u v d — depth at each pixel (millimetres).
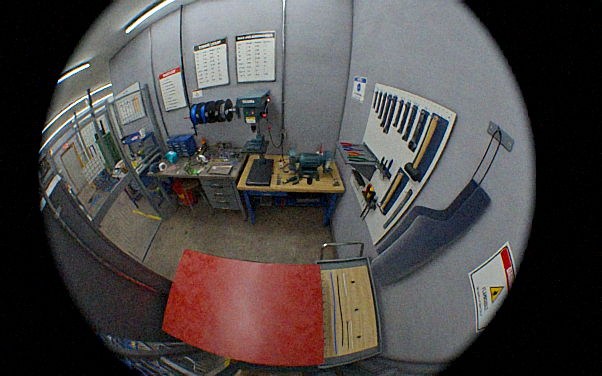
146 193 1549
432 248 345
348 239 1373
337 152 1898
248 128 1795
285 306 518
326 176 1699
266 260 1661
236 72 1329
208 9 757
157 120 1632
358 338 459
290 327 435
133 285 296
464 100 219
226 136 1865
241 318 454
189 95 1462
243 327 419
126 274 276
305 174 1628
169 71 1198
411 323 304
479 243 159
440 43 205
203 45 1070
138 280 339
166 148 1965
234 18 902
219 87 1438
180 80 1310
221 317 441
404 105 583
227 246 1772
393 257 546
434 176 439
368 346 394
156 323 303
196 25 875
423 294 337
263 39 1100
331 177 1686
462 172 285
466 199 251
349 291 727
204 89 1436
